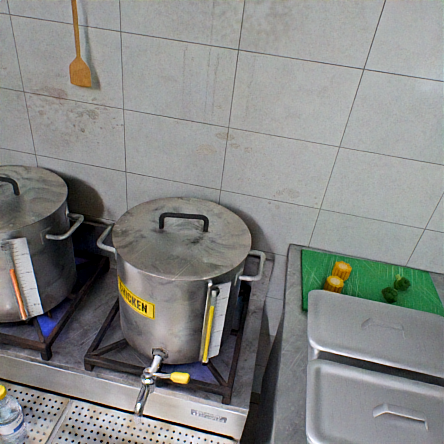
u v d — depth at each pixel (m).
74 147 1.197
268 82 0.978
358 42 0.891
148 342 1.001
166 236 0.944
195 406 1.054
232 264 0.903
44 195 1.040
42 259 1.033
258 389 1.719
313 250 1.215
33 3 0.981
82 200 1.309
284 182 1.126
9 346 1.099
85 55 1.030
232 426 1.075
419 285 1.109
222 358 1.140
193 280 0.848
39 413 1.114
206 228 0.969
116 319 1.215
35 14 0.995
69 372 1.082
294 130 1.034
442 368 0.780
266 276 1.281
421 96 0.929
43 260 1.038
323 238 1.208
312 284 1.065
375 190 1.086
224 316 0.960
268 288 1.370
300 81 0.962
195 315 0.931
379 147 1.016
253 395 1.725
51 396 1.158
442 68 0.887
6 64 1.087
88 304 1.252
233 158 1.115
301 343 0.917
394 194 1.081
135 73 1.031
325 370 0.747
